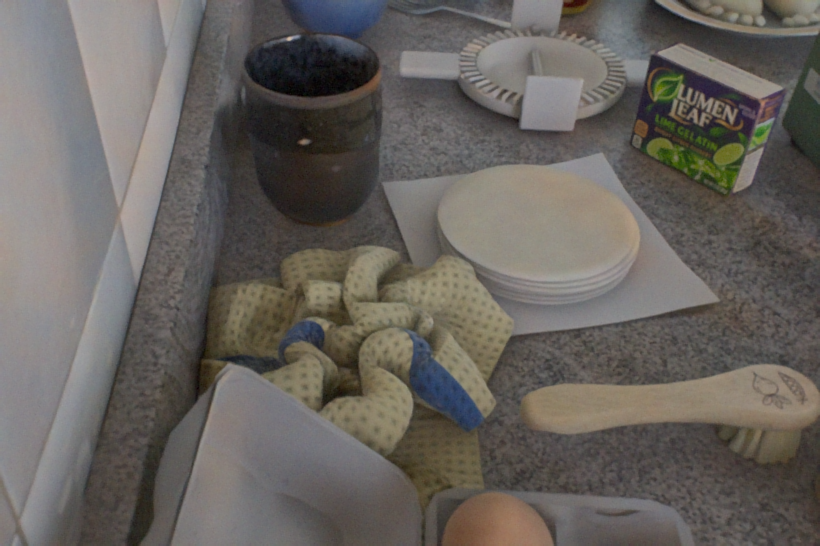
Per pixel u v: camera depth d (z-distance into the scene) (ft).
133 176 1.289
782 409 1.313
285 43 1.740
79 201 1.018
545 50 2.379
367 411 1.224
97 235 1.088
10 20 0.831
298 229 1.787
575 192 1.812
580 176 1.860
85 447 1.027
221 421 1.074
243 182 1.912
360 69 1.748
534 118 2.078
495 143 2.076
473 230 1.699
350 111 1.598
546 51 2.378
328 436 1.096
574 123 2.090
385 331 1.362
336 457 1.121
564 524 1.157
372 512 1.169
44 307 0.893
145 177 1.363
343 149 1.634
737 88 1.808
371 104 1.635
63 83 0.977
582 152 2.056
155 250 1.354
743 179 1.906
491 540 1.014
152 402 1.116
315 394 1.261
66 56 0.992
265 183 1.734
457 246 1.657
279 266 1.693
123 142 1.233
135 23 1.337
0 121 0.795
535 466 1.342
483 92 2.138
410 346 1.340
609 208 1.770
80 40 1.053
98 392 1.081
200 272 1.455
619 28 2.589
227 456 1.091
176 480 0.932
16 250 0.822
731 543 1.256
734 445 1.376
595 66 2.295
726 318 1.621
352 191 1.723
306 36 1.748
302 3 2.319
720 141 1.878
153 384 1.140
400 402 1.250
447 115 2.172
